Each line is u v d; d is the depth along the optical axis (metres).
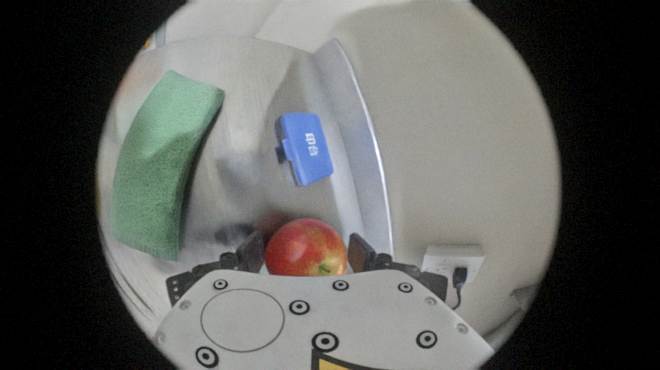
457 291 0.099
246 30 0.230
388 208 0.217
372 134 0.189
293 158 0.141
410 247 0.228
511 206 0.067
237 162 0.109
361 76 0.174
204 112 0.066
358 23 0.114
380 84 0.163
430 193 0.176
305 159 0.151
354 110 0.191
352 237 0.111
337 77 0.181
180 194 0.058
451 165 0.140
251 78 0.109
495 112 0.058
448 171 0.146
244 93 0.106
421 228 0.202
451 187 0.148
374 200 0.228
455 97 0.098
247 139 0.115
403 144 0.182
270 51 0.119
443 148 0.141
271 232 0.131
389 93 0.161
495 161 0.083
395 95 0.157
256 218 0.121
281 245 0.095
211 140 0.088
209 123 0.081
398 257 0.255
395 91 0.154
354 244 0.105
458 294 0.093
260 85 0.119
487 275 0.099
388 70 0.143
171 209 0.050
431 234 0.191
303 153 0.149
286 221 0.146
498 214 0.090
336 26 0.138
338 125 0.221
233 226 0.103
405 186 0.203
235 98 0.100
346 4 0.089
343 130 0.219
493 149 0.081
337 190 0.212
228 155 0.102
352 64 0.171
